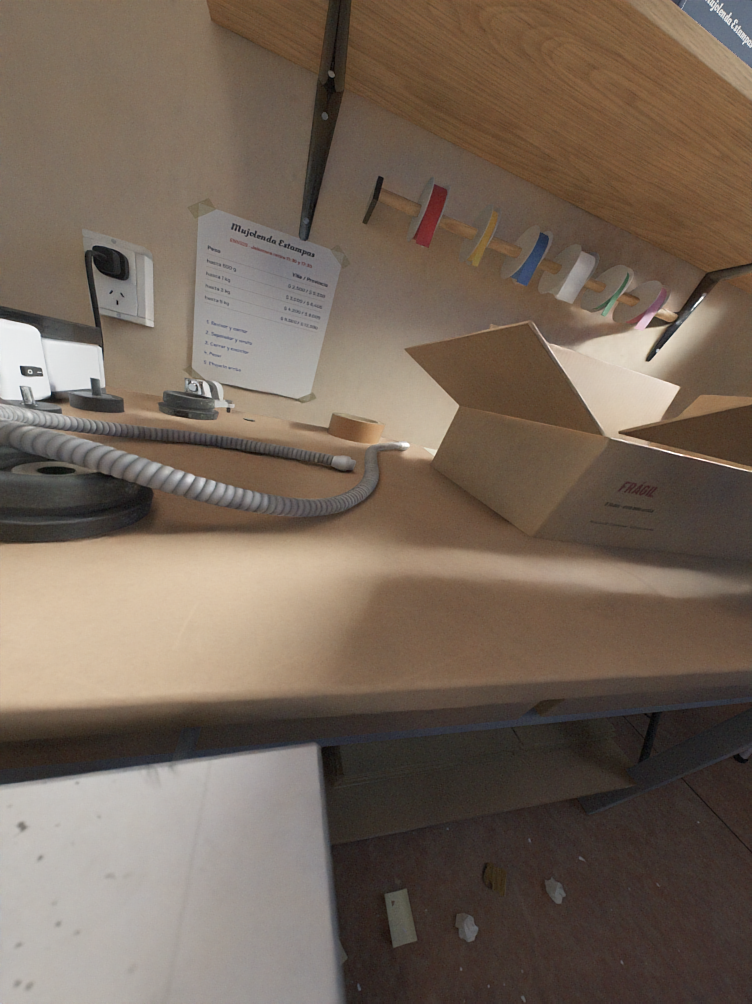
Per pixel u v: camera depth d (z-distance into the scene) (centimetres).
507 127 41.3
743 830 76.1
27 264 45.9
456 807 53.8
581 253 48.9
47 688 8.8
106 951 5.4
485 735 62.1
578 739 66.4
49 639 10.2
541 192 51.0
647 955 53.8
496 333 22.2
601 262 58.3
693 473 28.1
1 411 19.9
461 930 51.2
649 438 24.1
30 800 6.9
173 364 56.3
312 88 40.9
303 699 10.6
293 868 6.8
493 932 52.5
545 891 58.5
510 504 33.0
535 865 61.6
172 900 6.1
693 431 21.8
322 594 15.3
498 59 33.7
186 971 5.4
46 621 10.8
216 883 6.4
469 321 60.4
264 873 6.6
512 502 32.8
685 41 29.0
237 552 17.0
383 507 28.6
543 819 69.2
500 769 61.2
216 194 45.0
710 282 62.2
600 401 52.3
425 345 34.1
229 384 59.5
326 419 66.8
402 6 31.0
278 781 8.1
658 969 52.6
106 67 37.4
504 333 21.5
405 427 70.9
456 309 58.8
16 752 15.0
